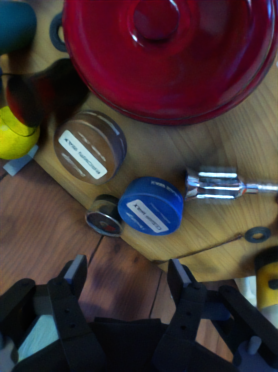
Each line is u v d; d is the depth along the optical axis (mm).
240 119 154
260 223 234
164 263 415
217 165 198
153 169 232
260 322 59
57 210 307
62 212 313
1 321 51
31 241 254
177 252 359
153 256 405
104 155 193
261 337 50
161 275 443
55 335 156
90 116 183
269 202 205
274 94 126
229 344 67
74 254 301
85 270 128
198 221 273
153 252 391
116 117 197
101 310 292
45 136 252
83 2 71
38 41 152
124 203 239
